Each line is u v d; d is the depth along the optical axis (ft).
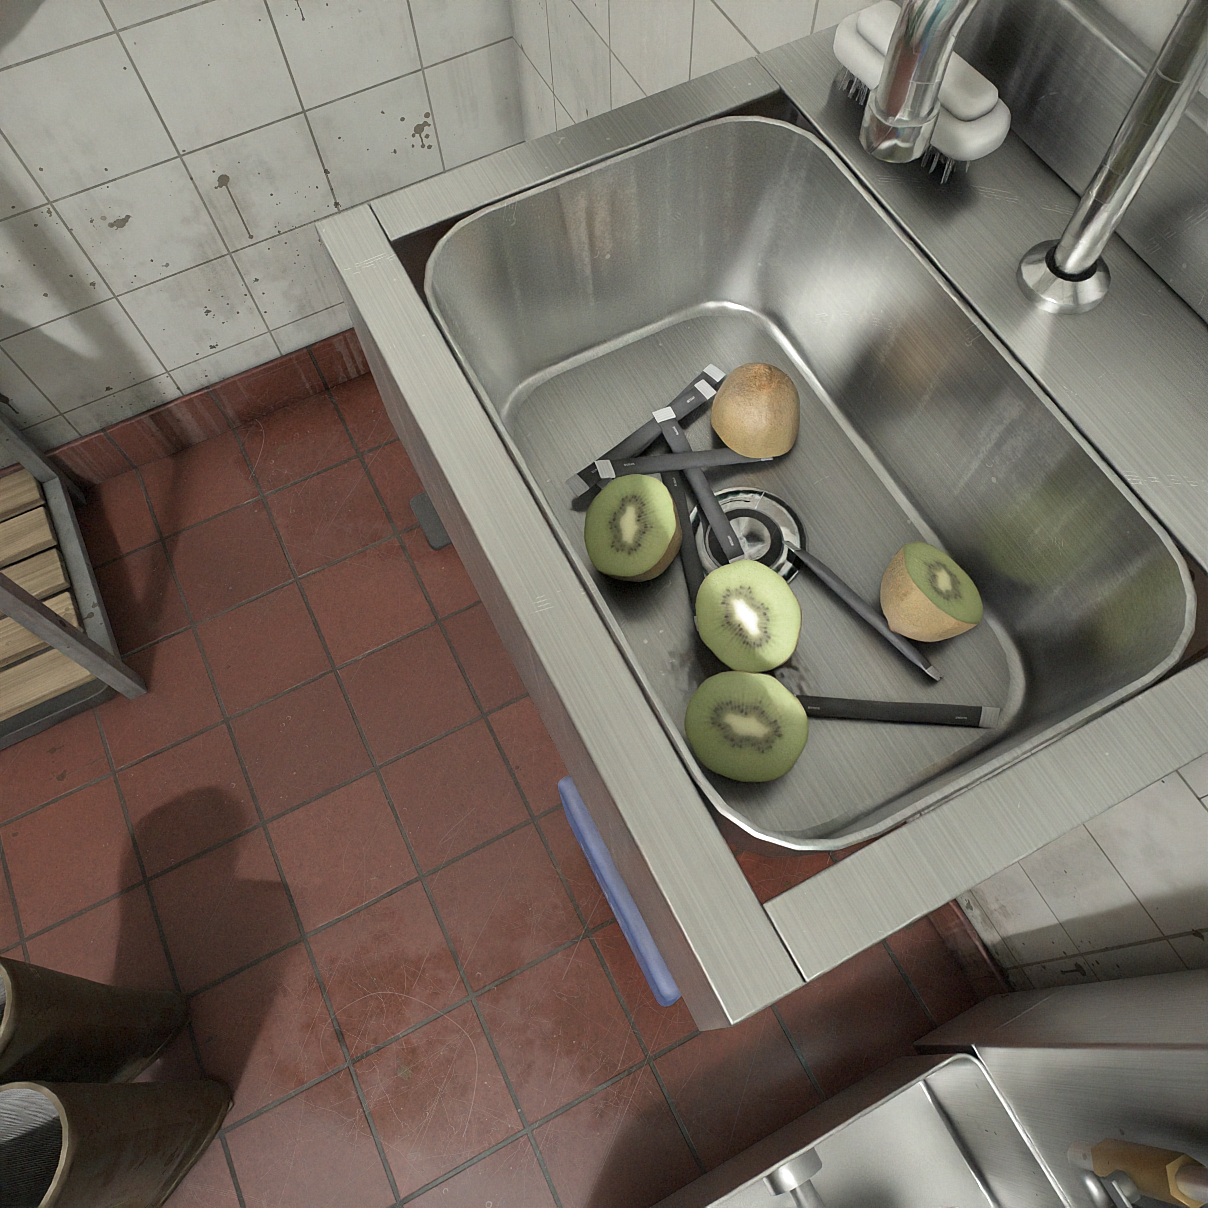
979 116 1.521
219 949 3.874
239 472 4.828
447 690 4.313
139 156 3.591
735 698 1.536
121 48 3.261
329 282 4.494
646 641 1.718
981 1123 3.050
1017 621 1.674
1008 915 3.212
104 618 4.230
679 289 1.975
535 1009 3.750
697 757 1.626
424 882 3.963
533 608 1.304
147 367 4.406
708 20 2.490
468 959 3.833
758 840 1.221
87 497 4.790
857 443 1.878
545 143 1.678
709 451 1.825
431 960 3.835
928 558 1.662
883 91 0.977
